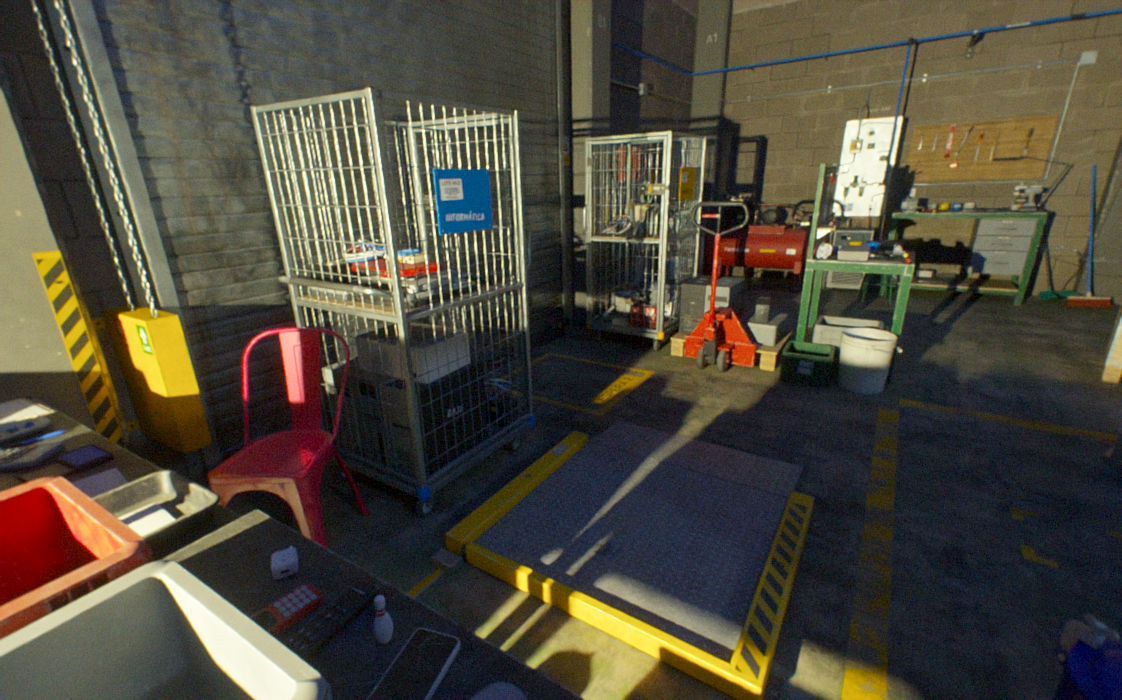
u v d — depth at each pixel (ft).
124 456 4.334
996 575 6.182
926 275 19.652
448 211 6.619
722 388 11.548
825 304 18.412
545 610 5.798
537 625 5.613
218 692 1.807
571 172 15.300
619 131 17.515
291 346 6.884
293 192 8.293
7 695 1.530
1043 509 7.320
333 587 2.670
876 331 11.370
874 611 5.705
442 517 7.430
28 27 5.860
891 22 18.726
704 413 10.373
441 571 6.402
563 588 5.708
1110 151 16.830
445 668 2.185
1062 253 18.051
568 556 6.379
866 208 19.437
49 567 2.423
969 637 5.395
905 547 6.637
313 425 6.996
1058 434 9.279
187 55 6.899
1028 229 16.789
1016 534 6.844
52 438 4.698
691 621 5.431
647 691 4.888
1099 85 16.553
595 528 6.863
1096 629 3.772
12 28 5.764
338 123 8.752
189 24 6.869
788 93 20.873
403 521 7.378
